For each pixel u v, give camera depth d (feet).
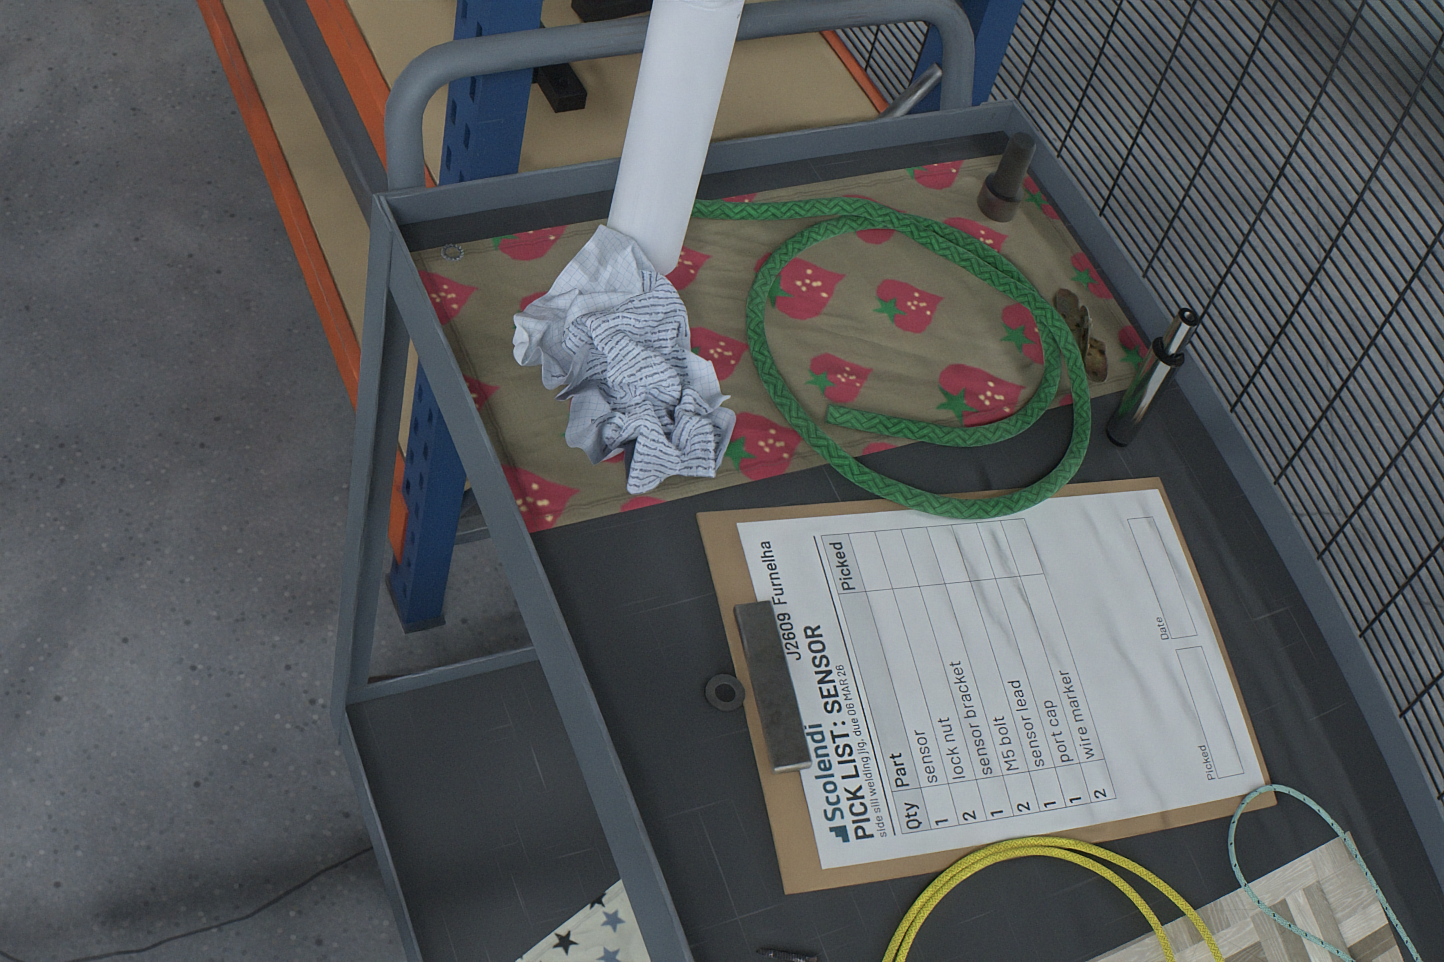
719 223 3.324
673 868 2.492
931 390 3.035
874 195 3.364
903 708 2.617
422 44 4.897
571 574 2.832
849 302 3.179
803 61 4.827
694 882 2.474
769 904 2.441
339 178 6.411
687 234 3.307
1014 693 2.616
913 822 2.490
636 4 4.936
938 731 2.586
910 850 2.460
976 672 2.647
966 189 3.372
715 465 2.936
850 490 2.908
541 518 2.902
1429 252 2.822
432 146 4.620
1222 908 2.334
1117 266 3.171
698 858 2.499
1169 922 2.337
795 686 2.659
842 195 3.365
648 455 2.860
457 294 3.227
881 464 2.940
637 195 3.069
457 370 3.010
